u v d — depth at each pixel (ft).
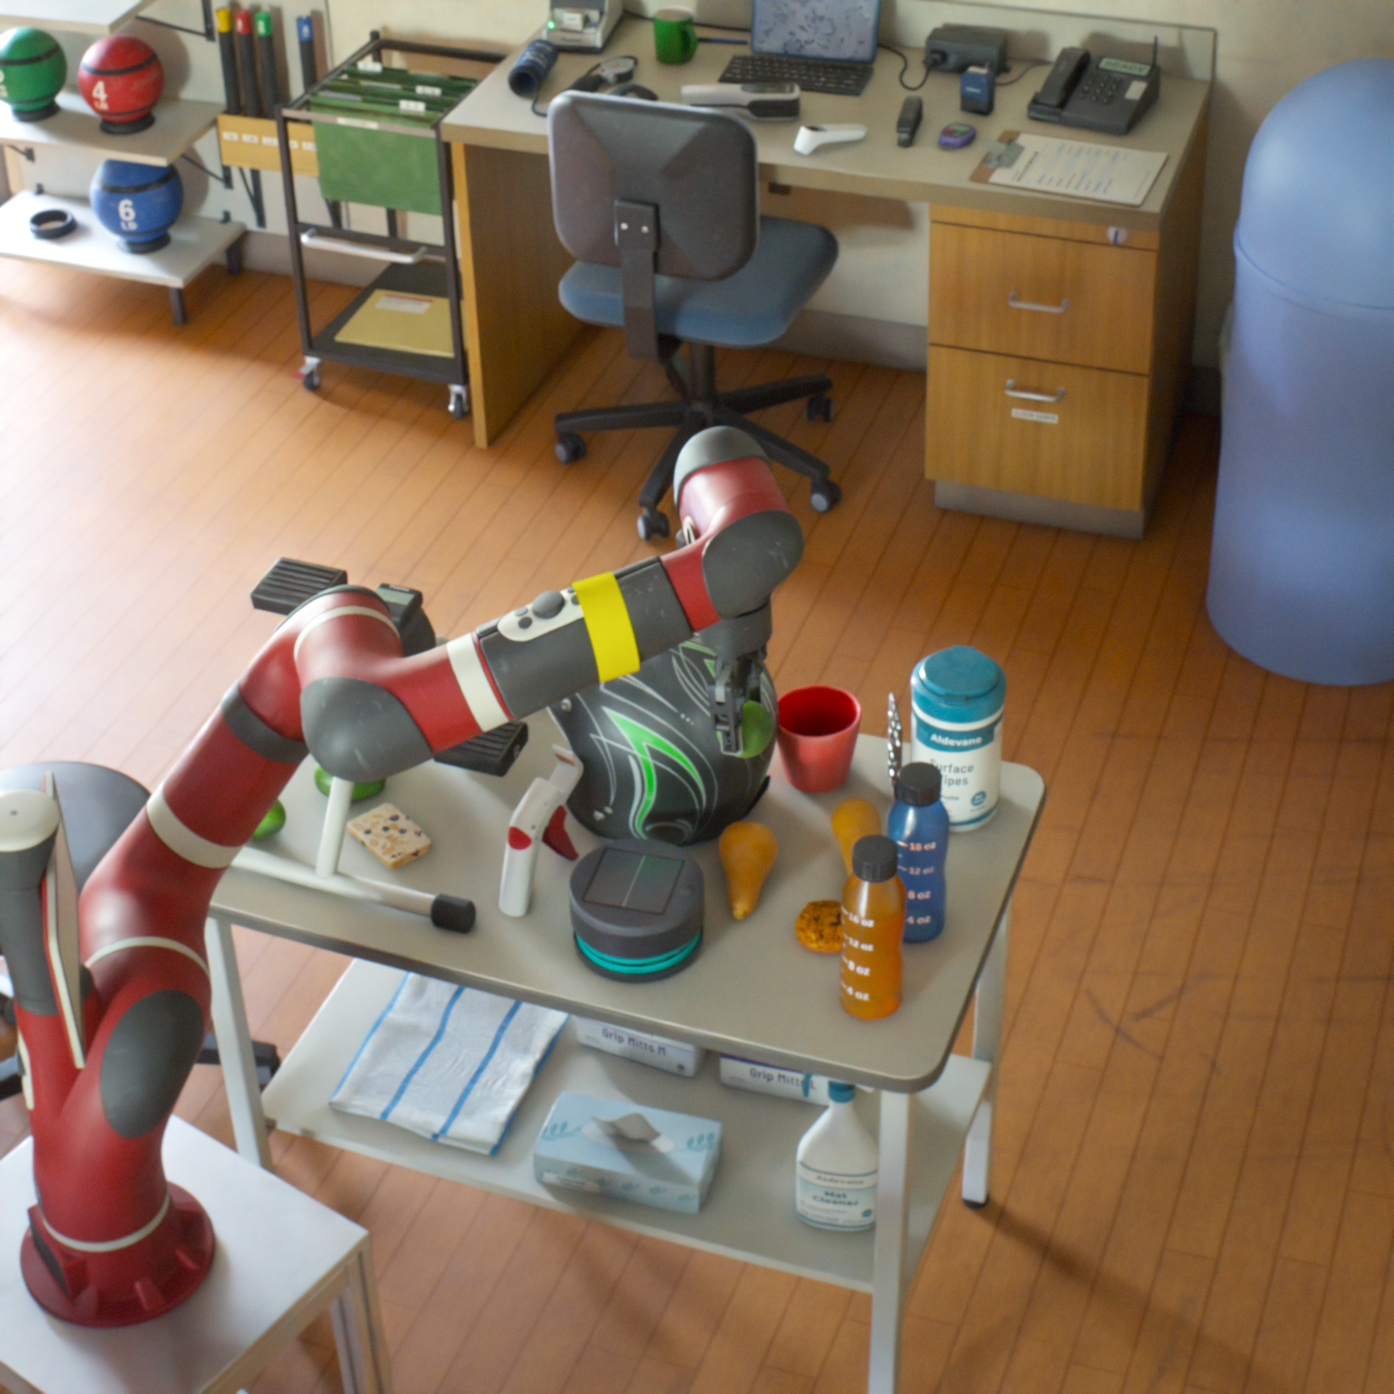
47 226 19.175
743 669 8.070
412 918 9.105
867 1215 9.296
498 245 16.408
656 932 8.601
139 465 16.735
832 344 17.447
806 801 9.564
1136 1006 11.635
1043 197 14.090
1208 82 15.371
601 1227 10.661
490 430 16.684
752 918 8.989
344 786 9.243
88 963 7.814
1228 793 12.991
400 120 16.446
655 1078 10.184
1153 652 14.164
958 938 8.807
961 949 8.754
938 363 14.933
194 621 15.075
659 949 8.640
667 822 9.218
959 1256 10.350
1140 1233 10.363
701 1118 9.745
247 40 17.973
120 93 17.935
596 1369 9.946
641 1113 9.792
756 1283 10.310
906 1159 8.538
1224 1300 9.972
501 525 15.830
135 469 16.692
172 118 18.418
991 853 9.207
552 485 16.214
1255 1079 11.120
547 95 15.787
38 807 7.290
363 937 9.025
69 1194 7.724
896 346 17.243
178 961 7.776
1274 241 12.919
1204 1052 11.313
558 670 7.304
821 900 8.983
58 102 18.831
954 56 15.662
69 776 11.213
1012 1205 10.585
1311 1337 9.735
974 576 14.983
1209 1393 9.540
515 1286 10.384
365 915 9.133
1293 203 12.739
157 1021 7.586
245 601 15.237
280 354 17.991
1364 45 14.944
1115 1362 9.742
